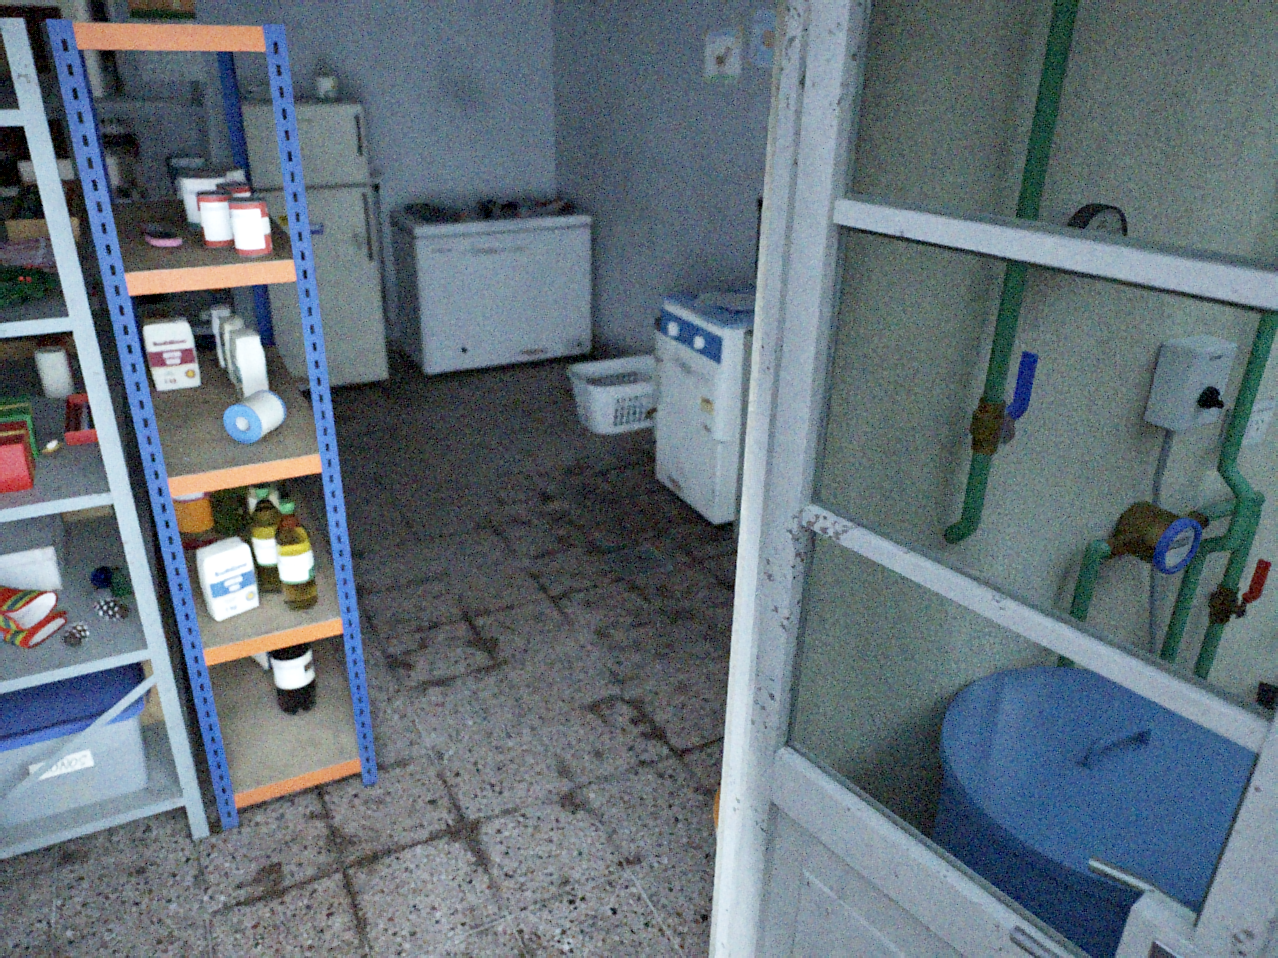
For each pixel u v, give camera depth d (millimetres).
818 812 1161
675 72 4512
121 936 2074
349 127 4724
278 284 4853
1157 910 843
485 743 2659
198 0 4780
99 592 2290
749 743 1236
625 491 4147
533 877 2239
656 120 4749
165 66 4818
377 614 3237
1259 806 736
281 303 4895
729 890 1439
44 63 8911
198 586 2390
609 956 2051
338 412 4944
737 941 1379
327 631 2271
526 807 2442
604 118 5244
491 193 5835
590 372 4913
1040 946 869
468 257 5246
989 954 997
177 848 2299
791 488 1056
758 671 1184
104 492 1922
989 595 897
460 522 3857
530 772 2558
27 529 2320
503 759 2602
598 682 2919
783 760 1190
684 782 2534
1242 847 755
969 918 1007
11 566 2223
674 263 4845
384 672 2945
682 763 2600
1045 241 766
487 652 3050
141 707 2192
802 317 980
